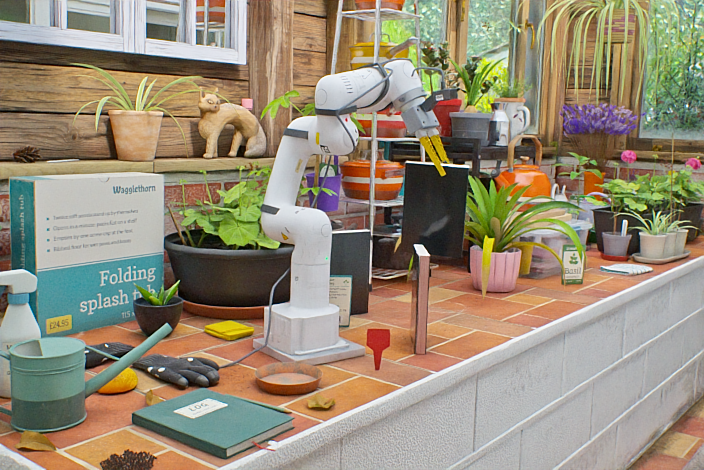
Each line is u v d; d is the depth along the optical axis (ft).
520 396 6.027
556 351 6.503
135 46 6.703
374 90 5.366
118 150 6.597
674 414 9.723
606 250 9.424
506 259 7.319
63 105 6.386
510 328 6.100
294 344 5.039
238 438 3.709
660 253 9.270
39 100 6.217
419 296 5.286
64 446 3.692
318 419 4.133
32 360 3.783
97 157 6.684
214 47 7.424
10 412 3.898
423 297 5.288
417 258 5.302
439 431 5.083
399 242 7.102
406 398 4.641
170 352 5.205
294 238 5.156
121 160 6.614
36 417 3.820
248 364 5.005
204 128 7.227
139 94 6.743
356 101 5.266
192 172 7.074
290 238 5.201
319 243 5.109
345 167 7.558
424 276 5.270
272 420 3.943
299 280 5.147
